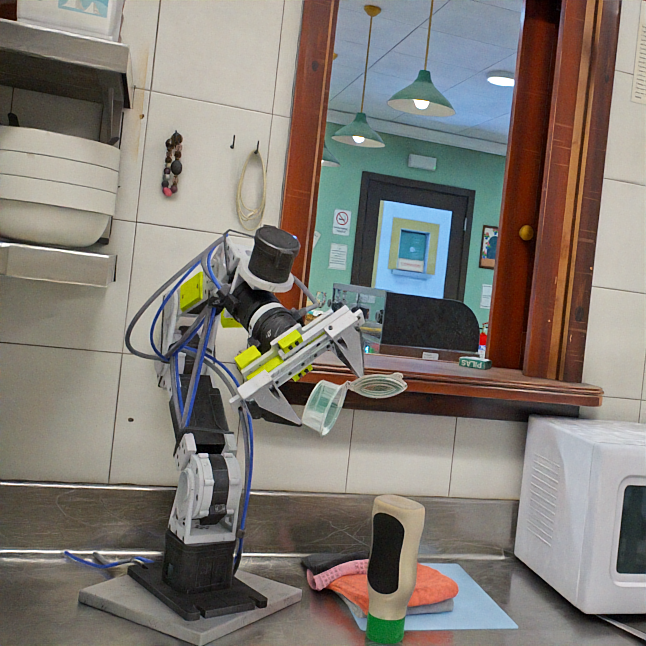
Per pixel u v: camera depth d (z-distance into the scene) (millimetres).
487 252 7907
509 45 4816
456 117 6976
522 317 1884
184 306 1336
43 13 1139
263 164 1505
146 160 1457
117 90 1334
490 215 7910
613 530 1415
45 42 1119
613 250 1777
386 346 2927
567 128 1743
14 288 1394
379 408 1596
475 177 7846
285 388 1533
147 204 1460
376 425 1614
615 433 1554
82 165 1216
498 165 7920
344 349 1127
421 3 4299
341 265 7440
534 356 1736
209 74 1487
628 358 1799
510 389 1597
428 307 2975
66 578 1321
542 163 1896
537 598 1504
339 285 3637
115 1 1167
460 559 1659
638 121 1787
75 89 1413
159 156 1464
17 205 1190
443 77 5727
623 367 1795
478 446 1688
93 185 1233
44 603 1219
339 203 7417
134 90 1445
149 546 1464
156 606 1215
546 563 1549
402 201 7611
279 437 1551
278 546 1541
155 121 1460
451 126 7381
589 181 1729
